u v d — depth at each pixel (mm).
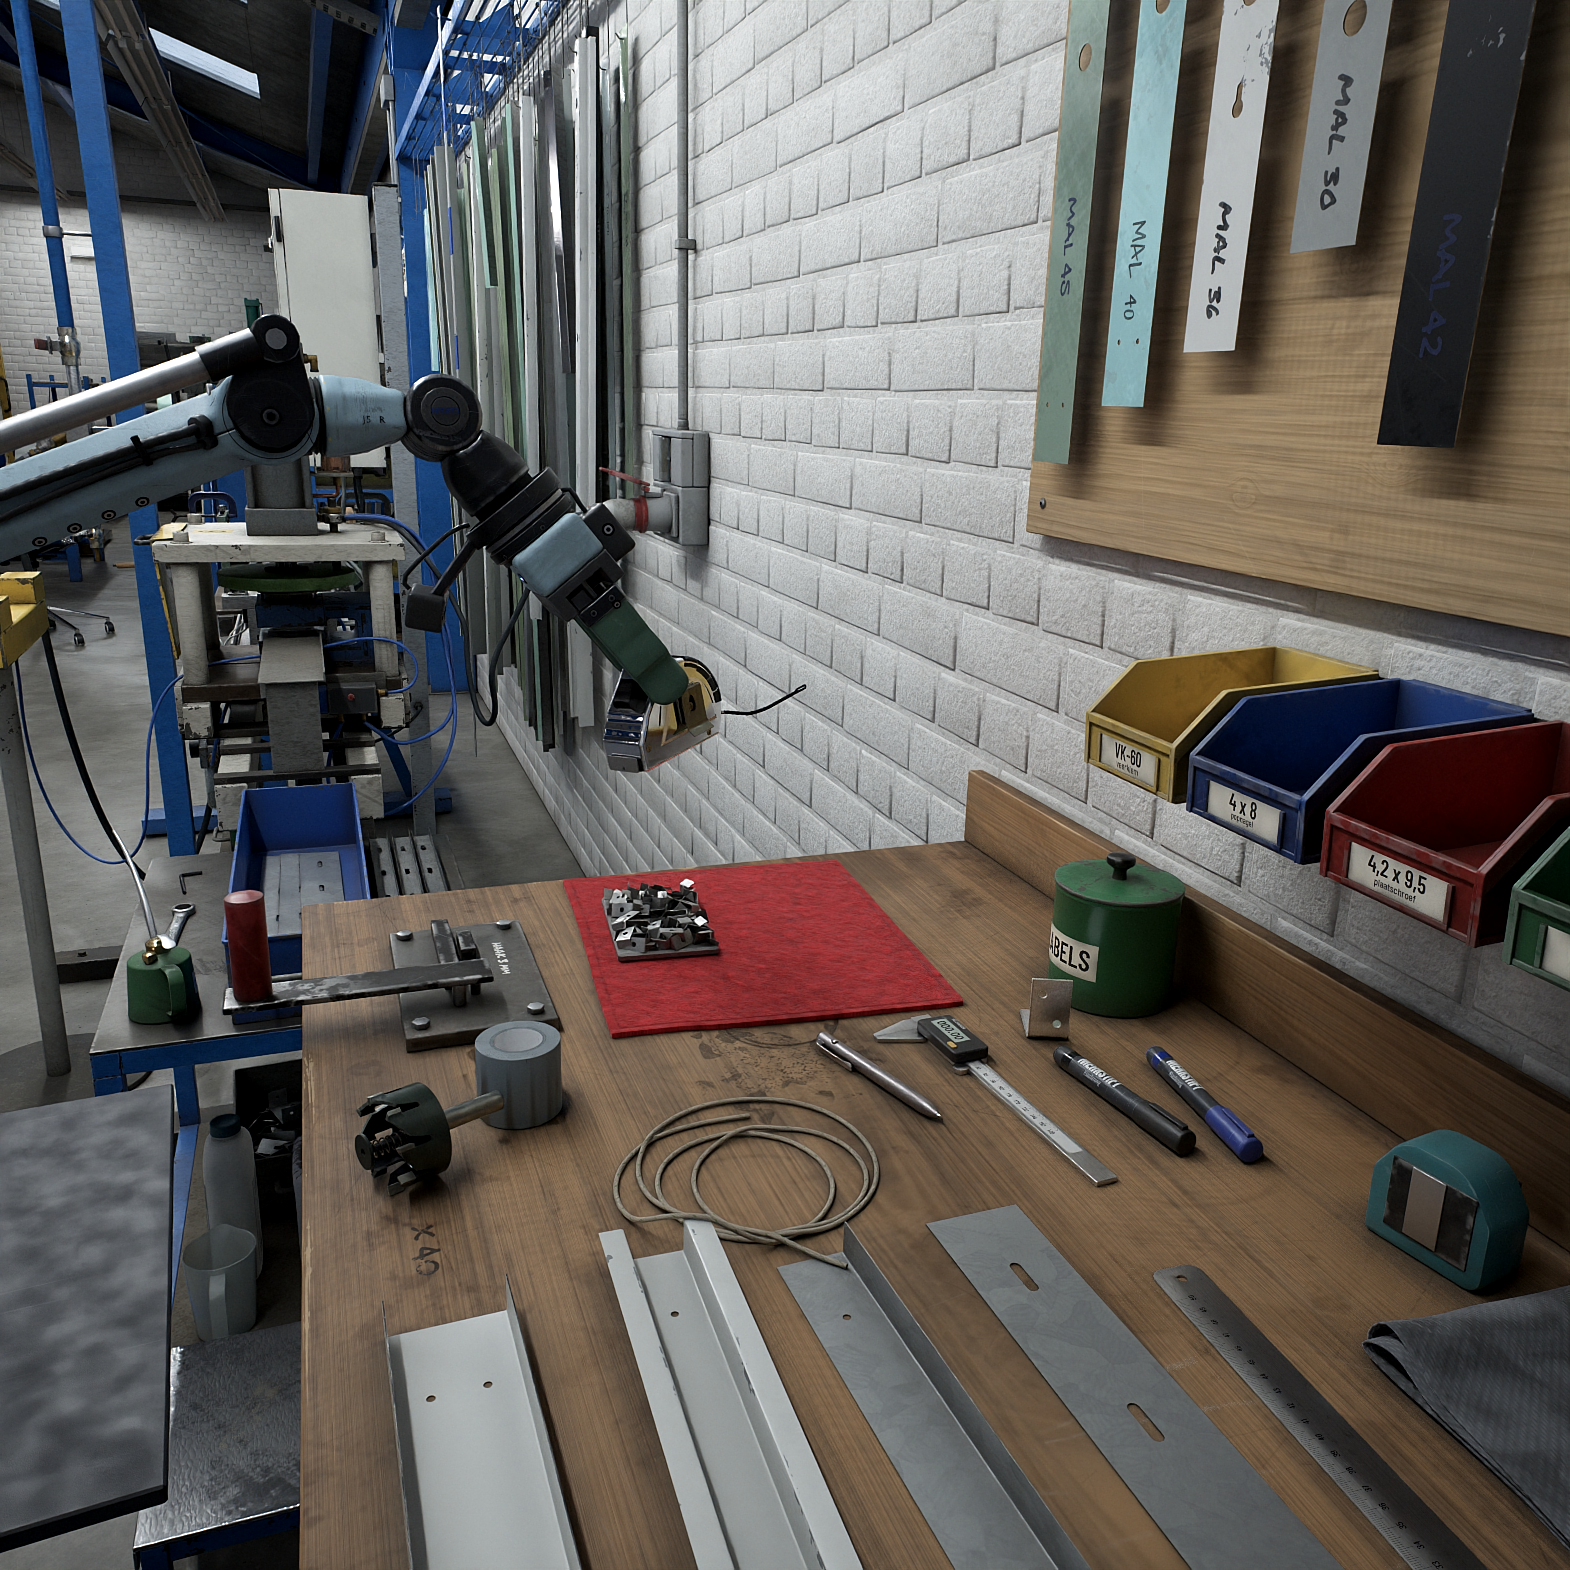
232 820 2166
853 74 1638
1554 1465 595
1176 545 1063
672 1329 670
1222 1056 969
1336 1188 810
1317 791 729
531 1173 801
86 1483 691
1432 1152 728
